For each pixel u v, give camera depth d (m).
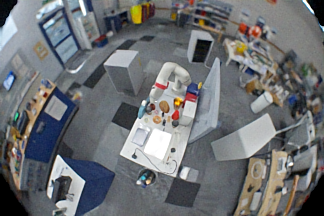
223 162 1.569
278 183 0.580
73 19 2.188
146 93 2.319
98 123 1.924
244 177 1.345
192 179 0.598
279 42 2.848
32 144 0.817
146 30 4.088
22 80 1.180
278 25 2.190
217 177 1.429
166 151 0.855
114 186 1.330
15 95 0.977
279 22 2.041
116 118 2.001
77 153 1.551
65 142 1.624
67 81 2.537
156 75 2.600
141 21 3.209
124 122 1.966
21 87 1.185
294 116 1.836
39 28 1.137
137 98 2.249
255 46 2.684
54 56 2.186
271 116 2.026
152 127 1.027
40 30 1.211
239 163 1.519
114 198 1.203
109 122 1.950
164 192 1.332
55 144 1.416
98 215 0.927
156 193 1.320
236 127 1.921
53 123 1.365
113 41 3.620
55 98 1.348
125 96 2.270
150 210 1.136
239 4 2.739
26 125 0.802
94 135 1.789
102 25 3.663
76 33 2.658
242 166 1.477
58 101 1.433
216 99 0.590
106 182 1.128
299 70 2.775
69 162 0.793
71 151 1.549
